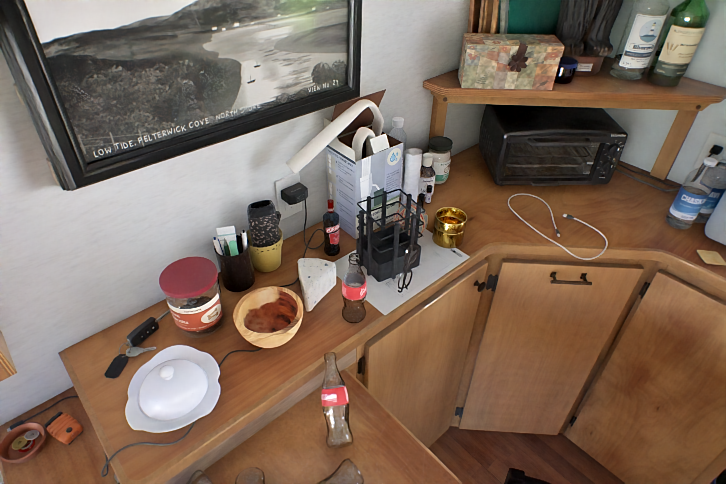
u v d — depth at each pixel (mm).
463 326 1382
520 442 1881
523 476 832
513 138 1310
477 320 1450
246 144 1027
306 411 984
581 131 1318
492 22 1259
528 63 1213
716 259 1185
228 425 842
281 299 1019
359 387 1028
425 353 1287
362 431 950
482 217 1325
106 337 992
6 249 806
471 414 1742
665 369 1353
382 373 1163
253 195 1108
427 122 1418
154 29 749
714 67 1282
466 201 1386
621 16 1399
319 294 1061
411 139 1406
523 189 1436
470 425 1789
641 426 1501
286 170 1139
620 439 1590
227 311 1050
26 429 939
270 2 855
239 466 895
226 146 996
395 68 1218
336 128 1047
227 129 909
